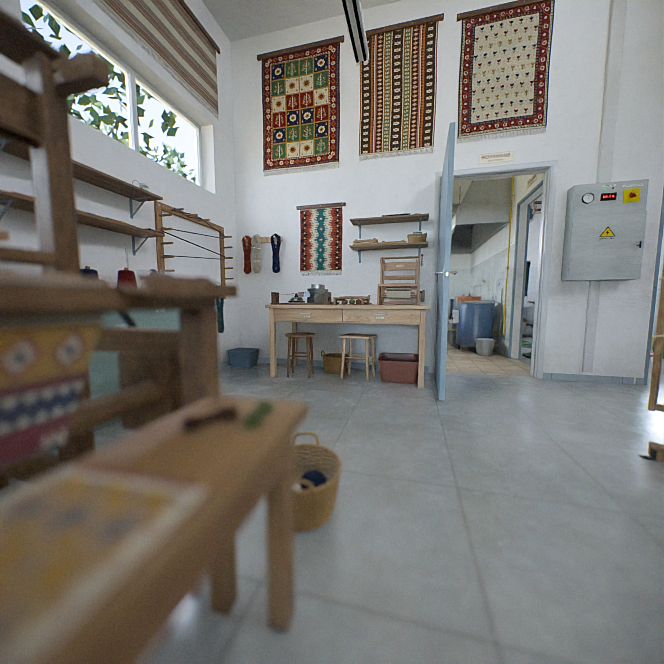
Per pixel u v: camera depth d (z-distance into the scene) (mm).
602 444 1652
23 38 874
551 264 2950
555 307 2976
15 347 495
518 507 1142
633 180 2624
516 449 1593
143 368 947
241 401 738
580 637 699
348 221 3412
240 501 485
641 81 2648
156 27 2543
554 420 1986
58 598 244
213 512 367
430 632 709
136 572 271
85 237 2042
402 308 2670
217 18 3267
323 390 2647
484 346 4327
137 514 340
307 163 3456
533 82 2838
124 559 281
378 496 1205
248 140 3624
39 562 277
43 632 219
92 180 2002
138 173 2421
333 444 1644
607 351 2900
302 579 844
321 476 1184
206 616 744
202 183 3370
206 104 3173
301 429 1836
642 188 2614
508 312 4266
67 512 343
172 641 689
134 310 658
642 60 2633
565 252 2863
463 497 1200
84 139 2020
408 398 2433
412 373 2848
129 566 275
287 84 3429
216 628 716
